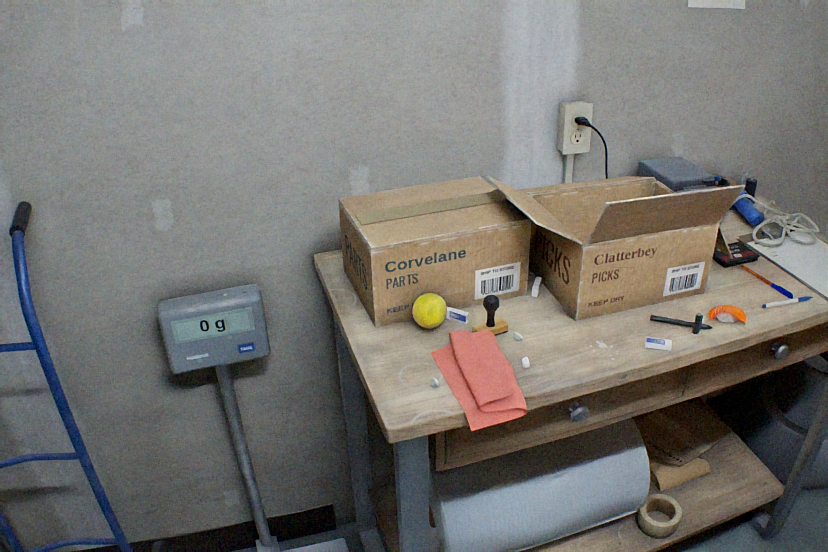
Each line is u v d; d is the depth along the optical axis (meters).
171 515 1.700
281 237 1.421
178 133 1.243
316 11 1.214
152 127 1.219
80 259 1.294
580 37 1.407
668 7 1.432
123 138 1.210
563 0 1.352
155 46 1.147
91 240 1.283
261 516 1.706
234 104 1.252
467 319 1.230
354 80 1.305
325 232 1.448
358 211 1.260
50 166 1.183
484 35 1.341
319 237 1.450
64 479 1.536
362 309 1.271
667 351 1.140
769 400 2.020
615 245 1.167
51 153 1.172
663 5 1.426
